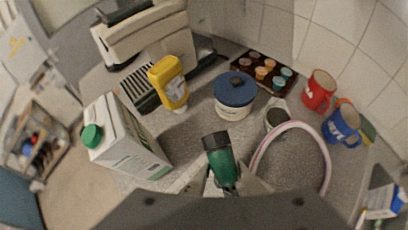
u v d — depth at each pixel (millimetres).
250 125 327
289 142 292
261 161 277
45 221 581
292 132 305
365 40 176
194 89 404
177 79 281
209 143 164
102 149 126
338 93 338
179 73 278
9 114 465
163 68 248
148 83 390
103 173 1110
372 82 213
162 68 248
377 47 154
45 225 534
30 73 599
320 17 244
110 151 132
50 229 542
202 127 335
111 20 189
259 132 315
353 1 142
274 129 273
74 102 1327
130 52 235
